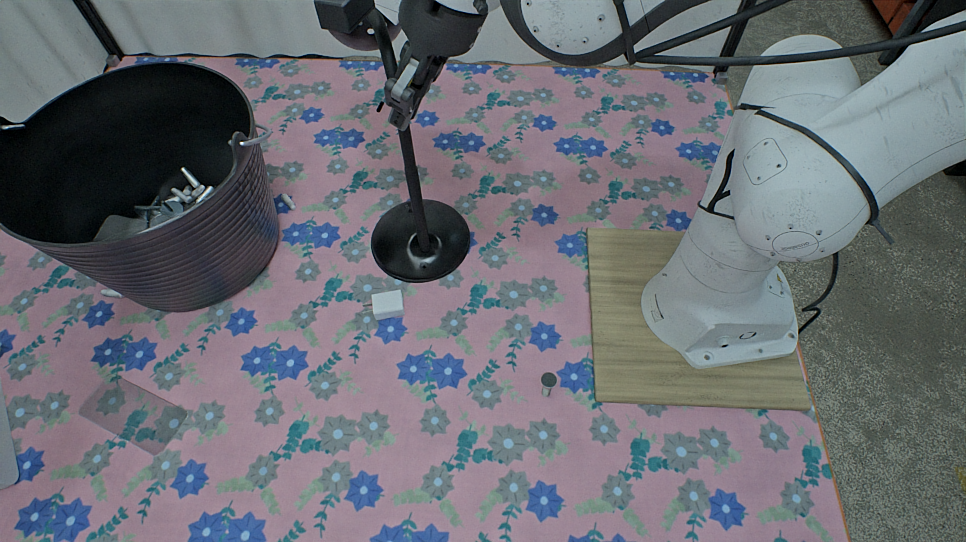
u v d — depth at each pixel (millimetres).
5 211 638
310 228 875
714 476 665
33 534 626
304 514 642
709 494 654
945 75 375
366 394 723
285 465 673
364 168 946
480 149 971
